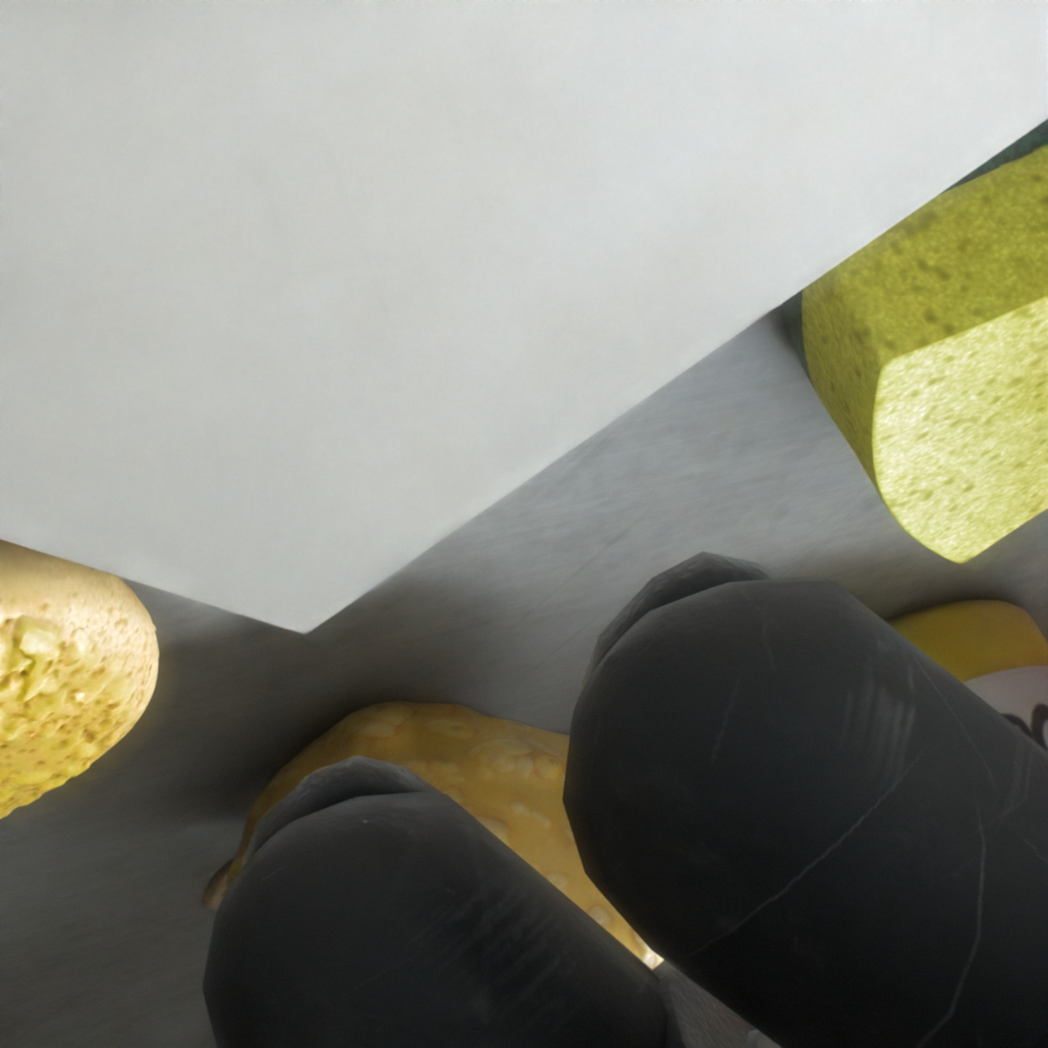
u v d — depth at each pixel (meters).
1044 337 0.235
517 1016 0.078
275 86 0.145
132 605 0.250
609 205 0.174
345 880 0.078
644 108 0.164
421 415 0.191
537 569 0.300
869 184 0.187
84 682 0.249
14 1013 0.374
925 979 0.068
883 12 0.166
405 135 0.156
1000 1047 0.069
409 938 0.077
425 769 0.294
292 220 0.159
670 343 0.198
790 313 0.252
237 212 0.156
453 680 0.322
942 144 0.186
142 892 0.348
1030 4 0.173
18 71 0.135
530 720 0.349
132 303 0.160
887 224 0.194
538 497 0.281
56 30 0.133
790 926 0.068
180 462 0.182
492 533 0.285
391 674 0.312
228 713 0.301
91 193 0.148
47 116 0.139
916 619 0.369
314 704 0.310
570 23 0.152
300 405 0.182
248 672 0.292
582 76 0.158
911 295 0.229
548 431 0.203
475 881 0.079
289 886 0.079
